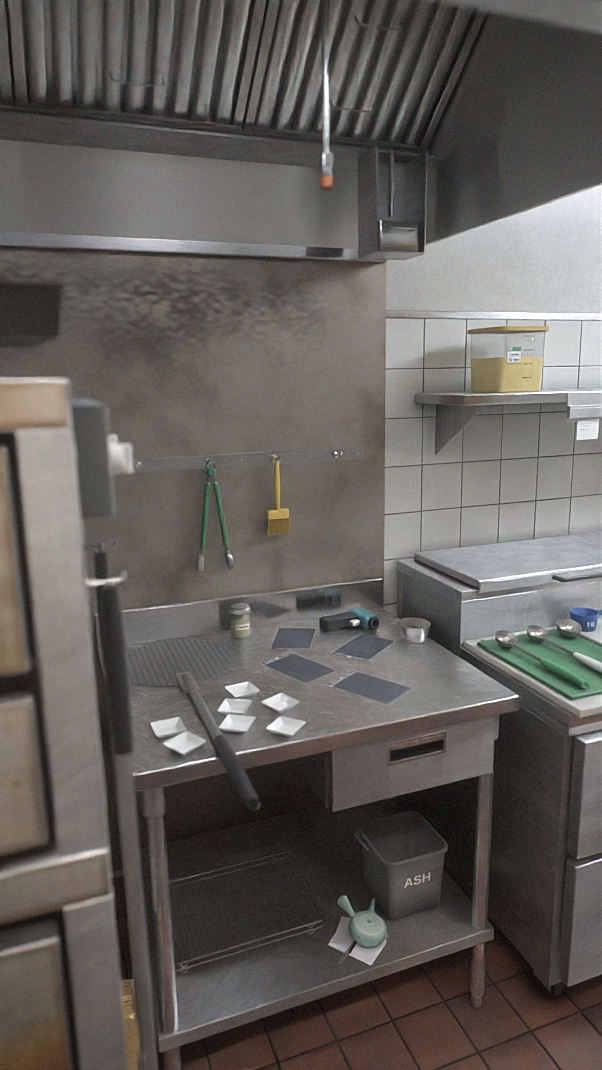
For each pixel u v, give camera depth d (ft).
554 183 4.687
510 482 8.064
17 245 5.764
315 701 5.462
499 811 6.261
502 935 6.998
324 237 6.606
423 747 5.461
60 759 2.790
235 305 6.576
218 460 6.798
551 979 5.816
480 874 5.893
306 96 5.385
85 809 2.867
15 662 2.644
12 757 2.708
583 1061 5.705
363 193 5.923
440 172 5.918
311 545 7.320
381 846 6.603
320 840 7.202
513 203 5.090
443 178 5.885
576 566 6.972
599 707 5.278
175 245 6.189
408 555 7.773
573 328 7.964
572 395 6.953
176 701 5.506
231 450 6.827
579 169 4.470
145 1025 3.560
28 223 5.732
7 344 3.154
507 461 7.995
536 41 4.724
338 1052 5.818
